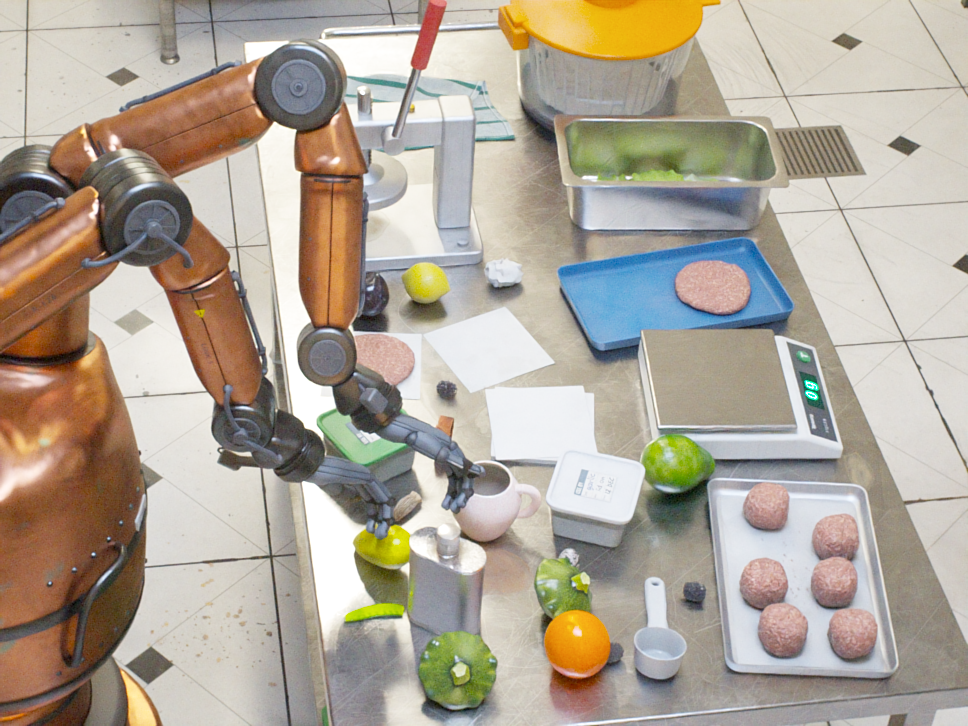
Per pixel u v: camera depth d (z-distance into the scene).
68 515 2.076
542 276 2.741
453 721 2.152
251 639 3.357
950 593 3.510
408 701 2.170
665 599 2.279
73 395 2.124
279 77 2.070
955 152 4.544
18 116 4.482
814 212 4.345
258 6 4.883
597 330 2.654
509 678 2.201
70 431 2.088
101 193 1.900
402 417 2.191
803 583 2.324
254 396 2.092
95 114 4.502
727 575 2.329
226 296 2.010
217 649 3.337
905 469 3.744
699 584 2.292
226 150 2.107
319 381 2.153
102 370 2.173
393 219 2.787
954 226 4.330
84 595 2.148
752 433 2.456
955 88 4.747
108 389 2.158
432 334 2.636
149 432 3.726
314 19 4.850
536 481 2.437
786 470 2.472
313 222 2.121
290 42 2.084
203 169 4.362
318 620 2.254
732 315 2.691
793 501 2.426
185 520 3.559
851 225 4.316
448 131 2.659
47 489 2.049
